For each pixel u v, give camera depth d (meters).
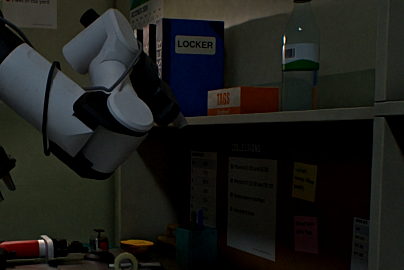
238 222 1.522
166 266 1.558
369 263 0.691
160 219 1.826
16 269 1.529
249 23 1.505
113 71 1.004
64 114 0.866
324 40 1.244
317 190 1.232
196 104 1.549
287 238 1.332
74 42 1.100
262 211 1.420
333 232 1.190
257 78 1.478
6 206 2.377
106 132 0.888
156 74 1.137
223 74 1.632
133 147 0.914
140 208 1.805
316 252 1.239
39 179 2.405
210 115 1.369
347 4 1.178
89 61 1.100
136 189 1.796
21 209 2.395
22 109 0.885
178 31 1.519
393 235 0.682
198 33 1.534
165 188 1.822
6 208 2.378
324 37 1.243
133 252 1.673
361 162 1.112
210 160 1.651
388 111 0.658
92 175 0.940
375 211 0.680
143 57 1.118
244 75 1.533
